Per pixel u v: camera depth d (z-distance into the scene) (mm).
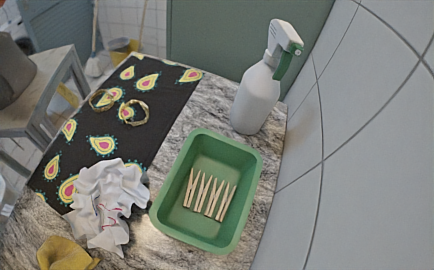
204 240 269
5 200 842
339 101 203
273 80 282
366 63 136
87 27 1533
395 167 78
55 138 377
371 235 81
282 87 508
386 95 99
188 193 326
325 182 189
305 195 228
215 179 341
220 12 397
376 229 78
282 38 208
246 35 425
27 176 726
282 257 206
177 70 495
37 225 280
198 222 314
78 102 1516
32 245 257
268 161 379
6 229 258
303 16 300
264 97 301
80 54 1647
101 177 329
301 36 348
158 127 402
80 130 389
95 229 273
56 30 1193
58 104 1502
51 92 467
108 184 319
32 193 310
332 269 106
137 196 285
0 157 528
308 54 377
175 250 290
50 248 247
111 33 1667
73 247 271
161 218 281
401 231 50
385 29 83
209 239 297
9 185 980
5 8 969
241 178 348
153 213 262
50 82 450
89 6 1355
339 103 202
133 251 284
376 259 63
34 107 391
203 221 315
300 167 280
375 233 77
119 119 406
